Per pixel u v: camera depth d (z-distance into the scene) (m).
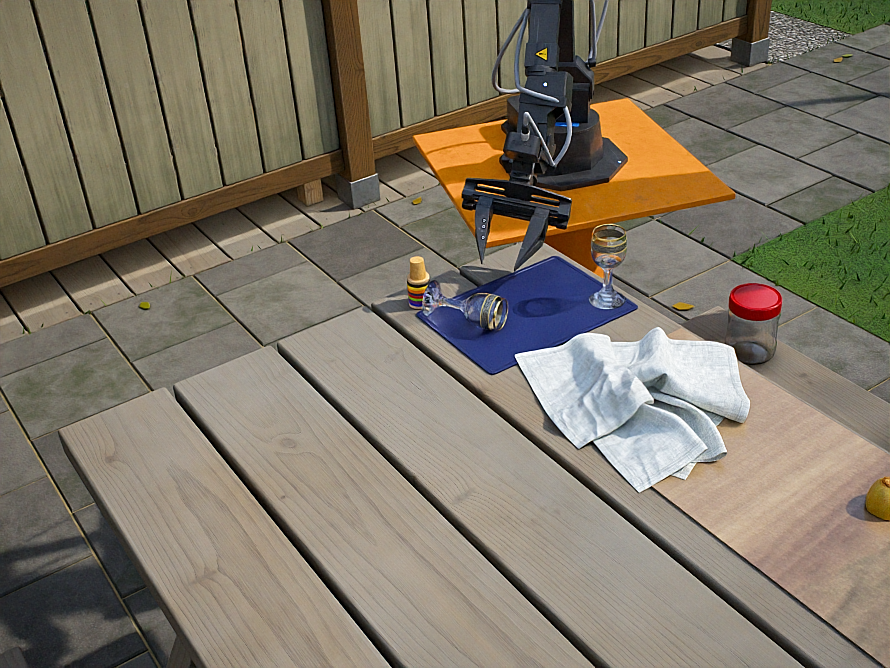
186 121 2.964
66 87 2.741
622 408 1.245
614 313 1.461
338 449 1.270
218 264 3.143
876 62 4.070
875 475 1.173
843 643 0.998
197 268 3.128
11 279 2.874
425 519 1.165
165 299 3.000
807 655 0.991
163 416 1.343
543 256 1.601
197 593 1.100
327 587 1.126
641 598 1.057
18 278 2.883
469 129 2.037
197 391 1.381
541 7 1.569
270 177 3.181
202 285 3.060
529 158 1.459
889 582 1.050
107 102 2.817
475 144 1.981
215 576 1.117
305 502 1.199
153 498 1.221
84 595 2.115
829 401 1.755
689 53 4.263
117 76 2.802
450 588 1.083
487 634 1.033
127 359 2.779
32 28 2.633
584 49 3.656
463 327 1.457
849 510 1.132
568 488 1.191
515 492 1.191
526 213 1.523
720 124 3.706
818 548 1.092
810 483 1.169
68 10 2.661
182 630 1.064
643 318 1.452
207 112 2.987
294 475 1.237
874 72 3.989
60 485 2.389
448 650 1.020
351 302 2.925
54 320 2.948
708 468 1.199
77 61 2.728
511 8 3.411
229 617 1.071
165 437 1.309
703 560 1.092
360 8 3.111
